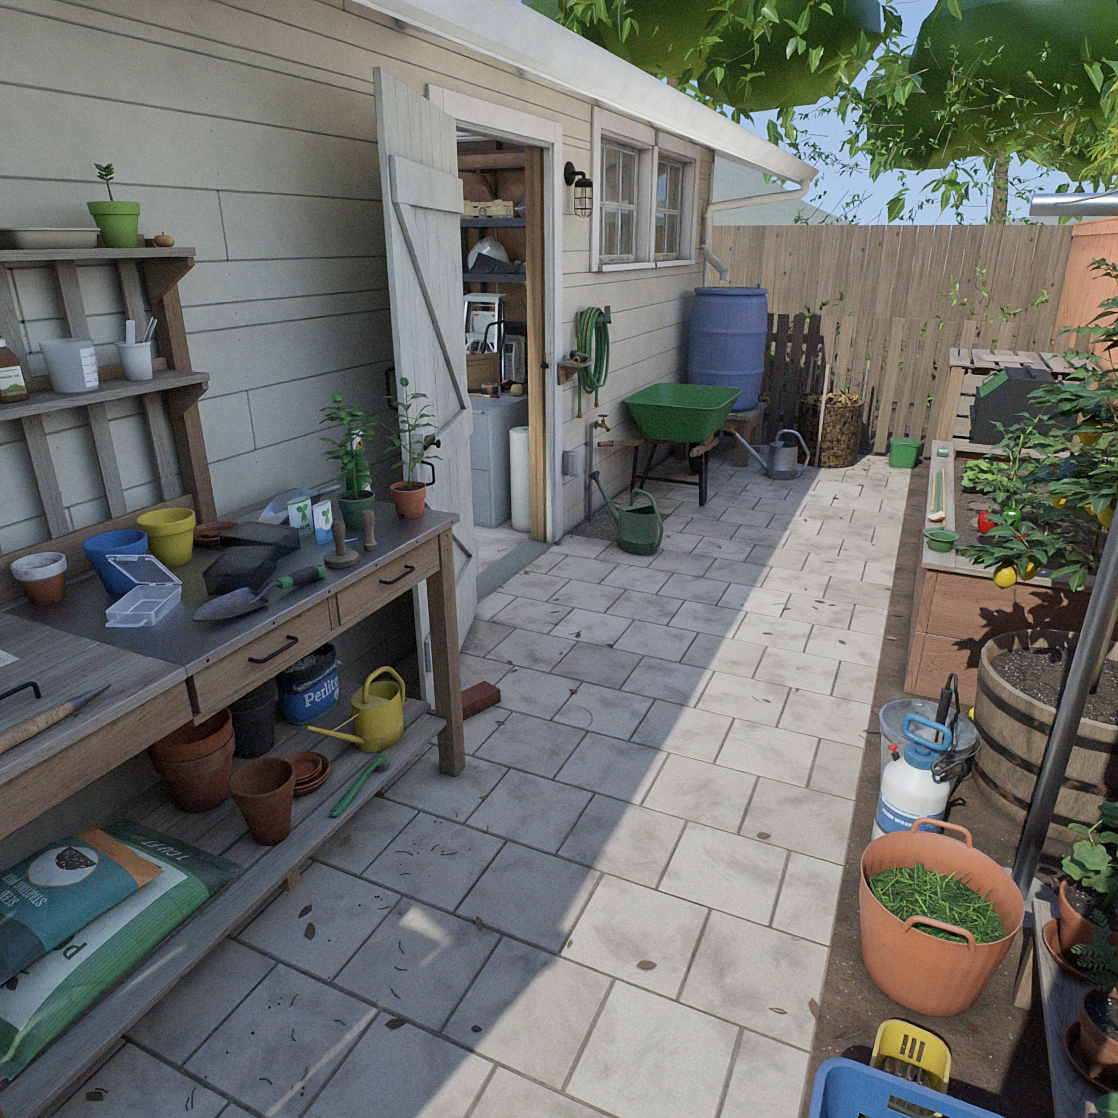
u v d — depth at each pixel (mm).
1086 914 1510
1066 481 2024
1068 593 2636
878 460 6188
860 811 2373
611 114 4240
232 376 2225
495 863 2175
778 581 3979
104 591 1751
